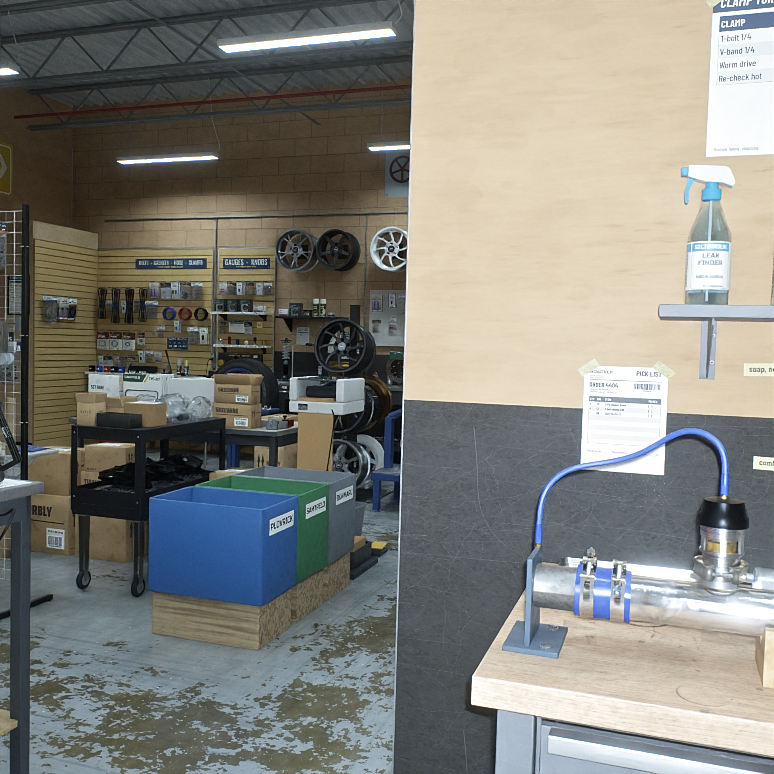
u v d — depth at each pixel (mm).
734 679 1105
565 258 1664
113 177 10212
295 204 9426
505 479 1721
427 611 1788
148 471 4335
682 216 1589
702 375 1584
